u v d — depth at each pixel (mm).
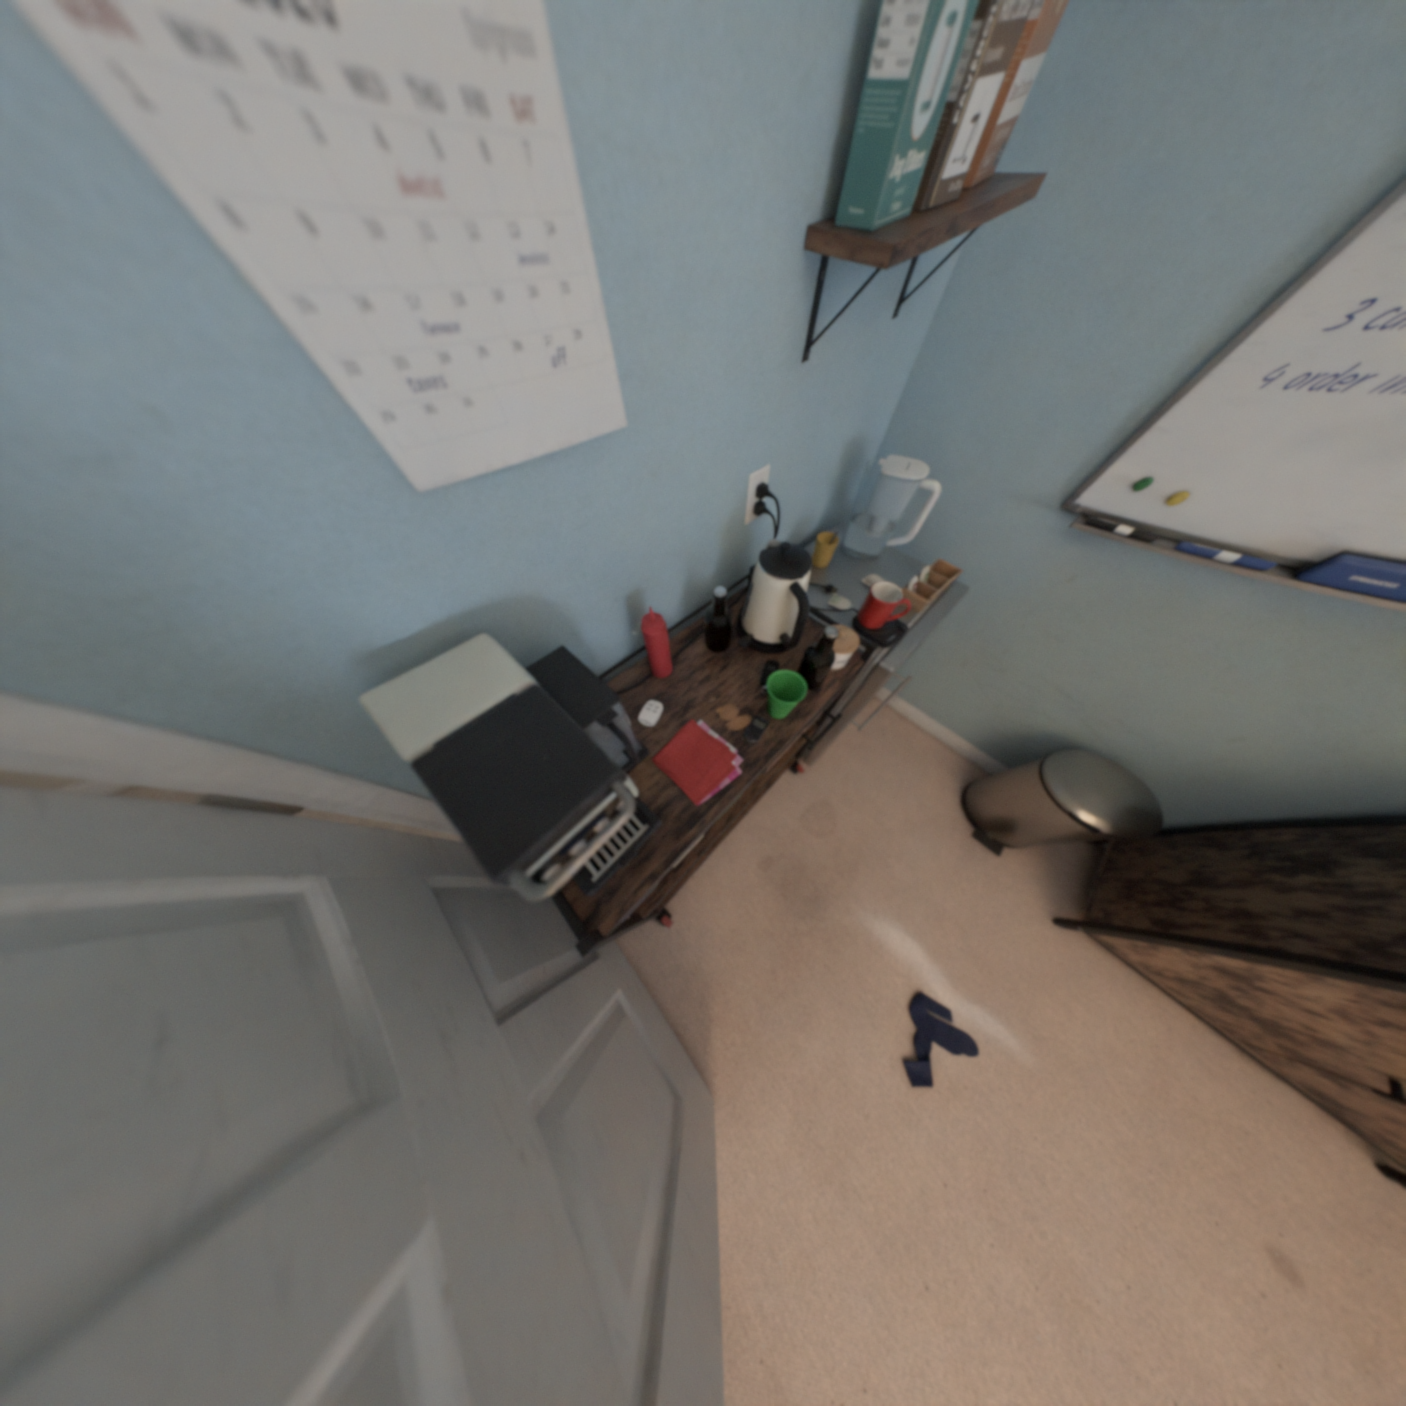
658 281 440
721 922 1271
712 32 383
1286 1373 973
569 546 552
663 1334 491
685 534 725
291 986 380
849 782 1566
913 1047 1133
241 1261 276
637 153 379
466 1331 339
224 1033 330
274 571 365
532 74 318
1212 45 648
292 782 485
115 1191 264
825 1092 1076
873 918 1297
